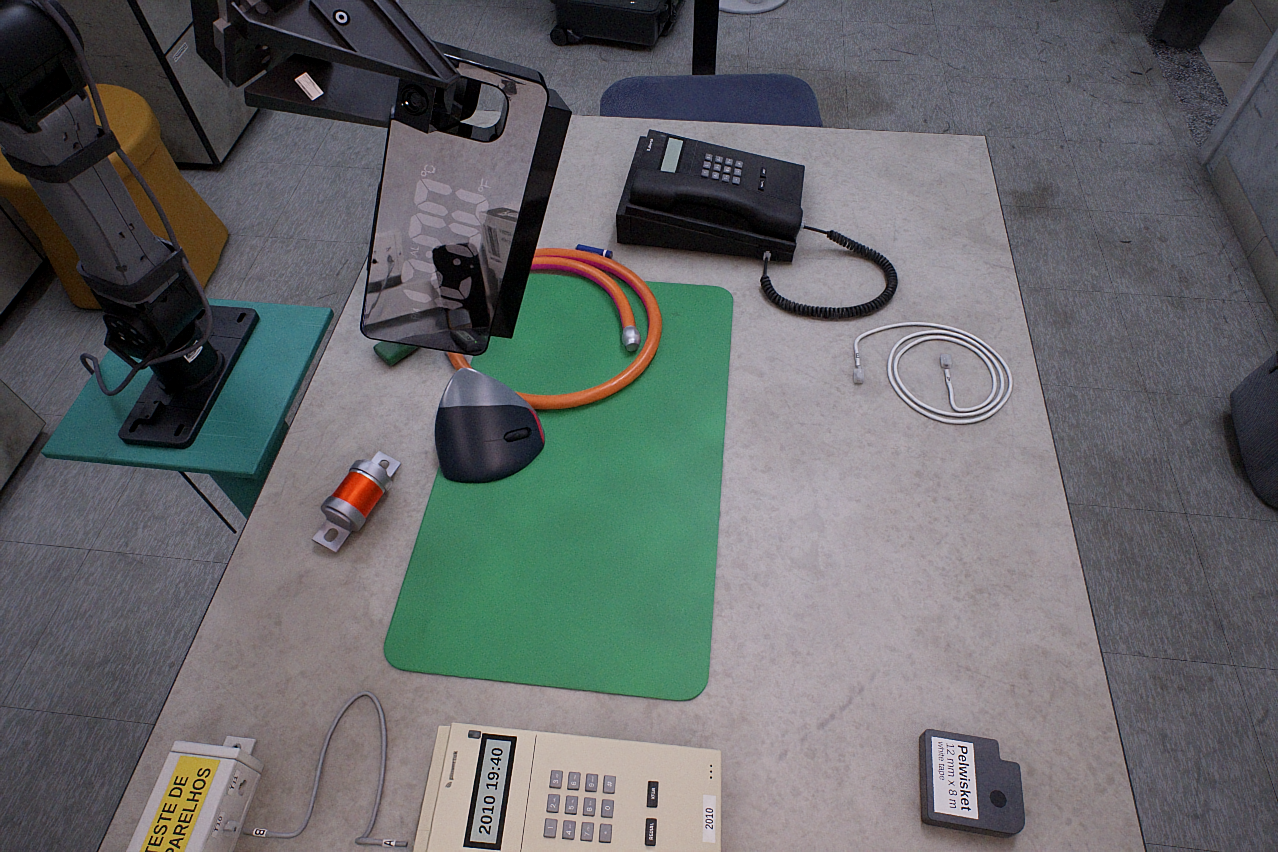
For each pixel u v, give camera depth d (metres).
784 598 0.689
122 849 0.585
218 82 2.179
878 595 0.689
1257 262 1.930
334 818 0.594
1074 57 2.506
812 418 0.800
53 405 1.772
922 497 0.744
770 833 0.583
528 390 0.825
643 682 0.647
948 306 0.885
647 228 0.924
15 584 1.521
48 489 1.644
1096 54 2.513
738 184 0.951
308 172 2.240
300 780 0.610
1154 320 1.857
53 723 1.368
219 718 0.639
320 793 0.605
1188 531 1.539
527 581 0.700
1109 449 1.652
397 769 0.614
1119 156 2.213
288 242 2.071
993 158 2.219
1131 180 2.152
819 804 0.594
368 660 0.664
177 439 0.809
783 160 1.042
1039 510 0.734
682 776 0.577
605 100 1.622
